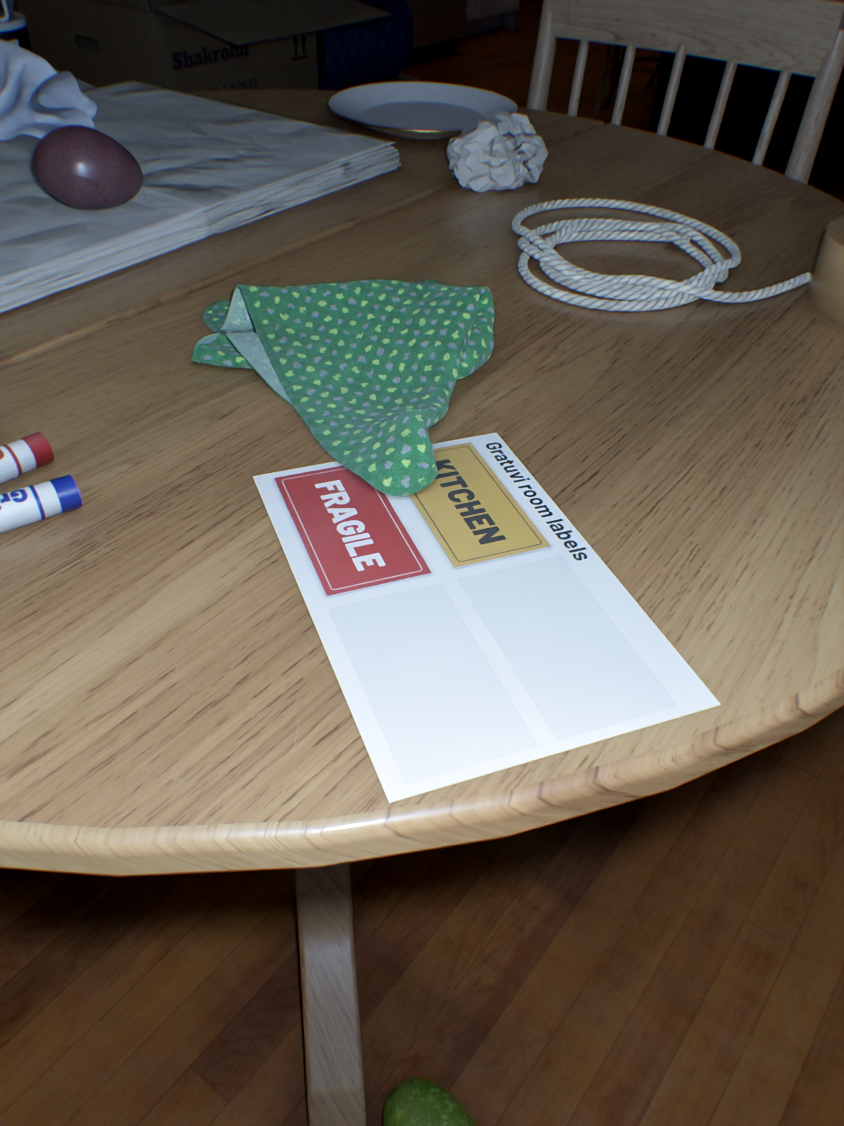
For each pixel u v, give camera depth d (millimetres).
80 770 334
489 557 433
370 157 859
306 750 344
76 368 567
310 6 1926
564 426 530
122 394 544
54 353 582
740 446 518
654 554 440
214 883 1134
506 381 569
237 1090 953
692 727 358
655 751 348
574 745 348
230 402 540
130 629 391
